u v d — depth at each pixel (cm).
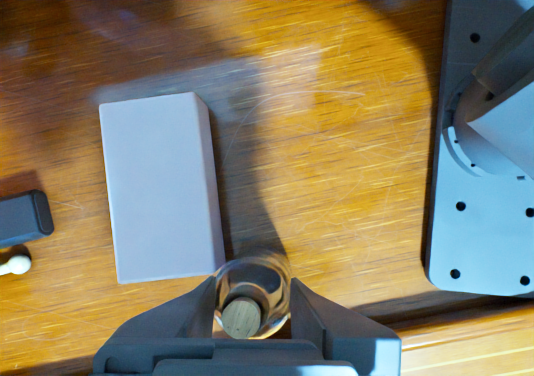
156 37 27.7
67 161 27.8
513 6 25.5
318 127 27.0
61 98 27.9
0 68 28.2
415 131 26.7
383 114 26.9
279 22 27.3
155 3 27.7
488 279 25.3
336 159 27.0
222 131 27.4
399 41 26.9
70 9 28.0
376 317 26.6
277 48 27.3
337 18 27.1
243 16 27.4
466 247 25.4
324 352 13.2
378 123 26.9
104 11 27.9
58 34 28.0
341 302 26.8
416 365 114.5
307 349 11.9
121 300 27.5
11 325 27.8
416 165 26.7
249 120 27.3
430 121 26.7
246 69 27.3
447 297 26.4
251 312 17.0
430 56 26.8
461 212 25.5
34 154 28.0
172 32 27.6
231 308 17.0
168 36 27.6
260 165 27.2
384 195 26.8
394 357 12.5
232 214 27.2
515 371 113.1
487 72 15.0
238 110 27.3
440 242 25.5
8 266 26.8
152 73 27.7
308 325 15.4
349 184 26.9
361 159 26.9
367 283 26.7
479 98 17.6
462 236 25.5
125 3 27.8
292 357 11.3
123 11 27.8
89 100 27.8
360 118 26.9
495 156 21.7
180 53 27.6
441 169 25.6
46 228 26.7
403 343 24.6
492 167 23.3
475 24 25.6
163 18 27.7
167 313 14.1
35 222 25.9
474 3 25.7
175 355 11.5
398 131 26.8
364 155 26.9
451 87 25.6
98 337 27.5
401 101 26.8
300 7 27.2
